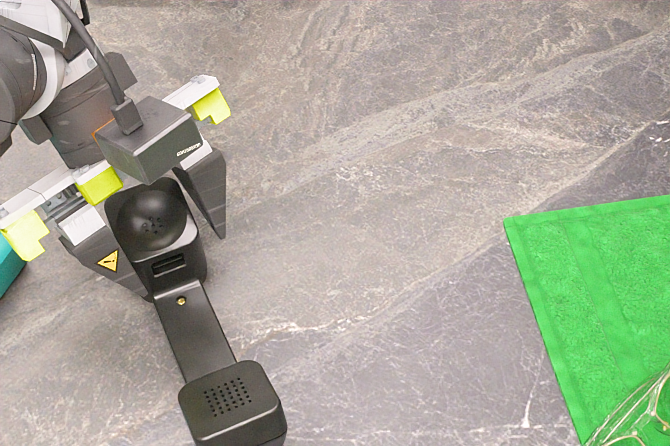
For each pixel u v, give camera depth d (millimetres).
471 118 746
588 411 601
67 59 543
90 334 639
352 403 609
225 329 640
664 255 667
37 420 604
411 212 695
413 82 768
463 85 766
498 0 823
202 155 603
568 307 644
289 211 696
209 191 612
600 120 744
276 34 801
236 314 647
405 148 729
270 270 667
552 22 807
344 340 635
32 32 480
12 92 477
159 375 621
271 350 631
